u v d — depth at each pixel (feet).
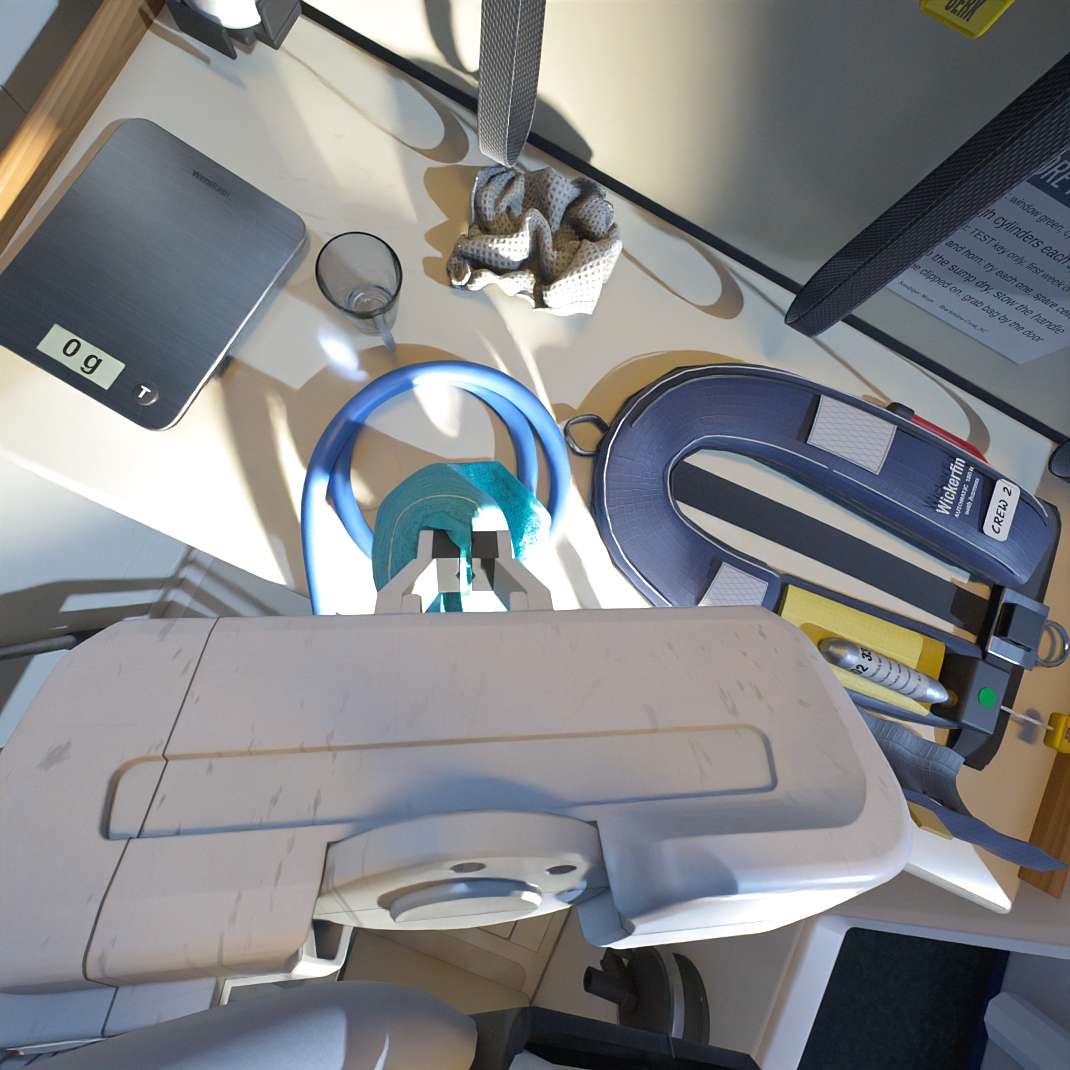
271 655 0.386
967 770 1.507
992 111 0.954
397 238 1.382
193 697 0.355
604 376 1.435
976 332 1.403
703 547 1.335
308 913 0.267
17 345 1.186
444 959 3.932
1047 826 1.493
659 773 0.348
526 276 1.295
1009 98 0.926
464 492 0.759
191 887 0.270
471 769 0.340
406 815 0.315
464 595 0.583
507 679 0.387
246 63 1.358
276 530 1.292
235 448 1.291
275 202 1.286
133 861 0.278
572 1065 0.248
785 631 0.442
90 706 0.344
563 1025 0.179
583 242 1.268
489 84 1.071
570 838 0.283
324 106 1.378
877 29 0.918
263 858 0.283
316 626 0.411
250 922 0.262
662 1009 2.400
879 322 1.519
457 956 3.946
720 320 1.494
